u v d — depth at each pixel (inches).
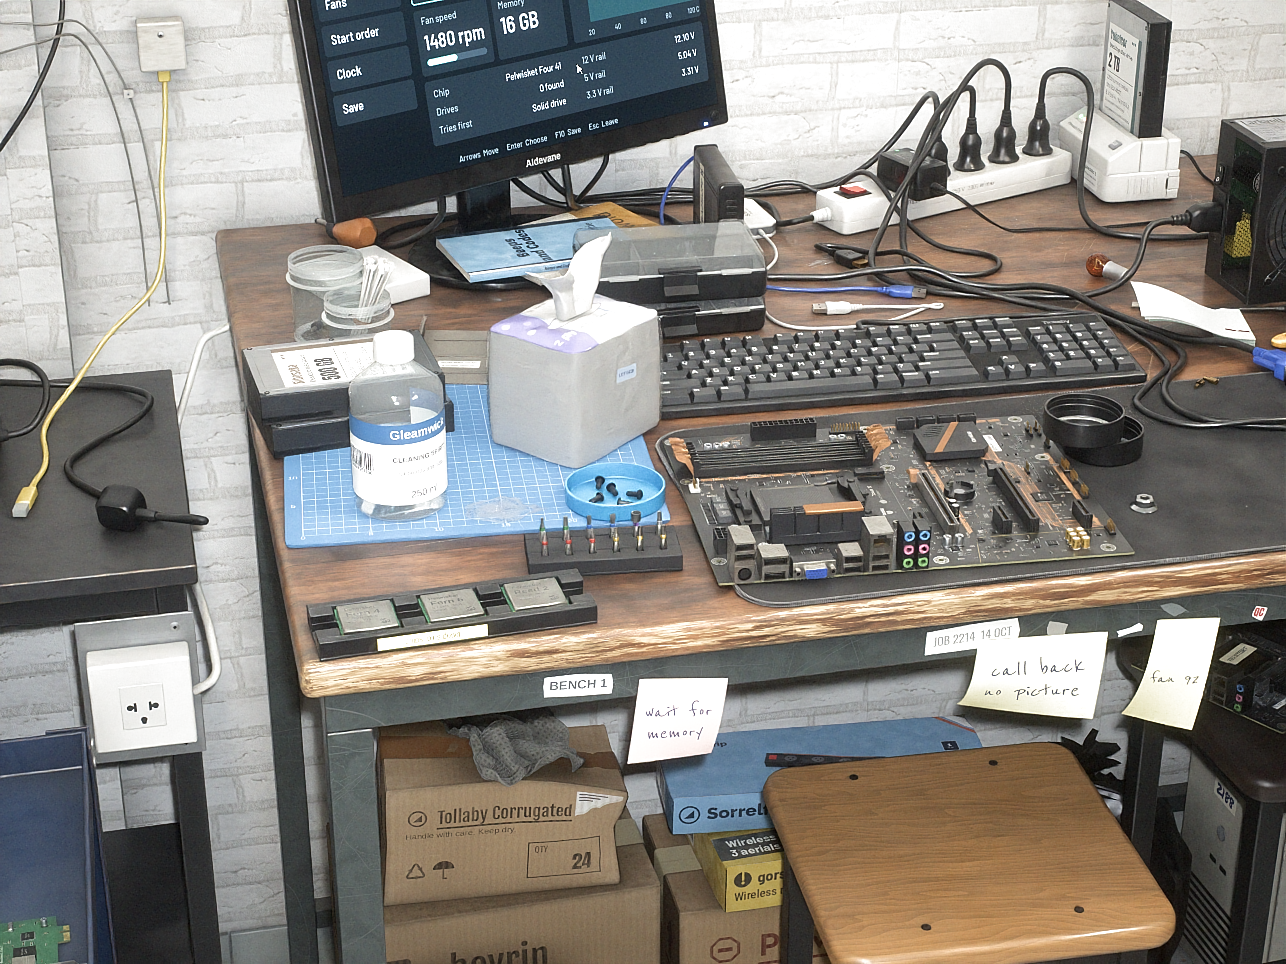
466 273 84.88
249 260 88.76
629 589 65.38
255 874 105.76
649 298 80.72
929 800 82.39
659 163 95.57
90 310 92.84
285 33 89.89
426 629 62.26
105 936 79.41
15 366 90.66
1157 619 67.60
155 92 89.74
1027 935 75.42
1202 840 106.90
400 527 68.52
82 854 71.87
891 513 69.05
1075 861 79.08
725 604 64.60
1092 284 86.43
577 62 86.18
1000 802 82.27
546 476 71.59
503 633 62.97
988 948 75.03
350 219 81.16
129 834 98.83
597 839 96.54
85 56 88.57
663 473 72.06
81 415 87.49
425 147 82.57
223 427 96.21
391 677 62.29
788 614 64.34
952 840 80.19
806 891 78.06
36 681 96.59
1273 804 83.82
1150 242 90.45
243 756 103.02
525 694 63.91
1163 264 88.30
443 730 98.64
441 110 82.76
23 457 84.20
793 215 93.27
